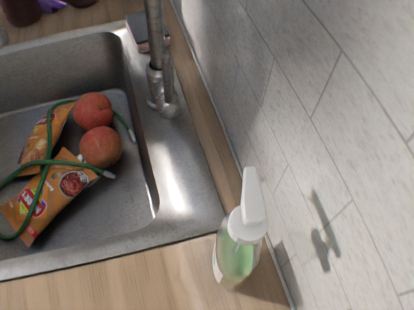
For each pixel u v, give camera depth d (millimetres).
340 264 269
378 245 212
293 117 299
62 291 404
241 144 477
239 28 374
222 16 420
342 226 255
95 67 724
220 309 400
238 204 473
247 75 388
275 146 357
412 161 167
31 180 618
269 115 353
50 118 657
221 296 408
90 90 772
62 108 687
